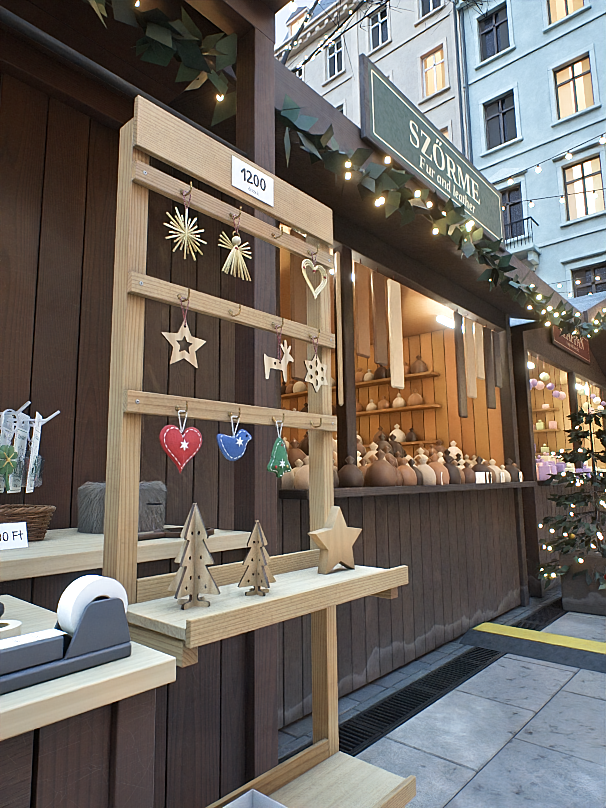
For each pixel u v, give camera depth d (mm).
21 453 571
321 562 905
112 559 695
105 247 1608
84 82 1561
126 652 454
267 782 837
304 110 1649
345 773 895
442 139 2357
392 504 2836
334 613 1001
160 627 609
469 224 2397
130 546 703
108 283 1603
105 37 1430
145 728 439
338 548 916
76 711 387
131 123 778
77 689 390
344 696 2425
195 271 1988
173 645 596
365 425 5216
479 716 2198
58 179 1517
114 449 719
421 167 2168
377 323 2925
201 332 1980
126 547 699
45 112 1508
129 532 704
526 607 4018
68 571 827
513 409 4257
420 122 2205
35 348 1421
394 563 2792
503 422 4272
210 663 1036
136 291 736
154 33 1157
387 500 2805
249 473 1155
